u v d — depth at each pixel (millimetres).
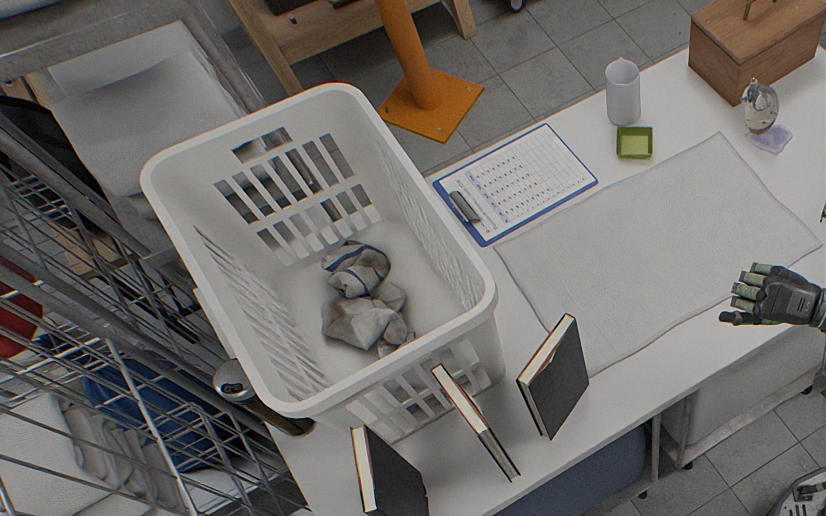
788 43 1285
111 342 1032
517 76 2600
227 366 930
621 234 1223
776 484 2039
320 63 2610
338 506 1048
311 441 1085
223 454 1205
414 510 974
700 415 1638
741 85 1292
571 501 1609
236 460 1877
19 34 935
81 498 970
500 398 1113
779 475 2049
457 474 1068
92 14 950
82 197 1115
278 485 2028
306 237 1221
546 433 1070
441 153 2469
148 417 988
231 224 1057
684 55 1381
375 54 2630
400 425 1089
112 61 1323
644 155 1270
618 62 1248
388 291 1138
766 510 2011
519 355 1141
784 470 2055
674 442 1931
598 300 1175
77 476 953
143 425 1213
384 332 1118
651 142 1279
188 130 1183
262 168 1286
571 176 1267
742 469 2055
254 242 1102
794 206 1252
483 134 2501
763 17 1266
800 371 1867
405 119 2506
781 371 1740
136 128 1173
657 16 2714
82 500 973
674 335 1156
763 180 1273
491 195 1251
